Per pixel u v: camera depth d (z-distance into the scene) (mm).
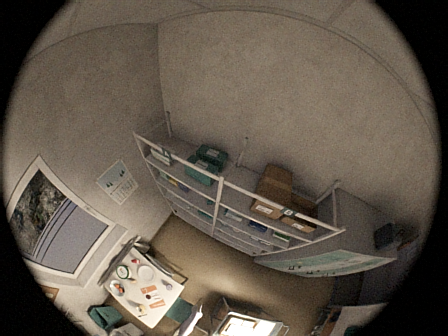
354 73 309
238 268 1637
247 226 1066
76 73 297
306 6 160
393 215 421
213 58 632
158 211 1719
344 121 487
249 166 1075
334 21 156
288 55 450
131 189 1094
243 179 1000
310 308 876
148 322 464
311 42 344
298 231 712
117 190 924
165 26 551
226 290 1352
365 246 368
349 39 204
